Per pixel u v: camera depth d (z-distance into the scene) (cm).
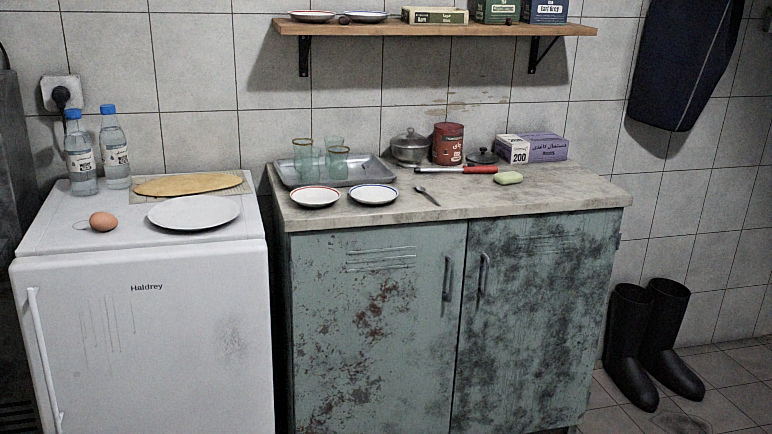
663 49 188.5
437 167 181.2
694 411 218.1
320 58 173.2
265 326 140.3
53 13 152.7
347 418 170.2
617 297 222.7
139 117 166.8
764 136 223.5
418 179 171.2
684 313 225.6
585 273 172.5
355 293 156.0
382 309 159.8
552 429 207.4
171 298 132.0
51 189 168.0
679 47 190.2
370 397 169.5
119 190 158.9
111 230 136.9
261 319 139.4
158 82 164.7
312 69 173.7
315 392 164.2
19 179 148.8
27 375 161.0
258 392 146.5
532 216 160.9
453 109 189.0
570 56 192.3
